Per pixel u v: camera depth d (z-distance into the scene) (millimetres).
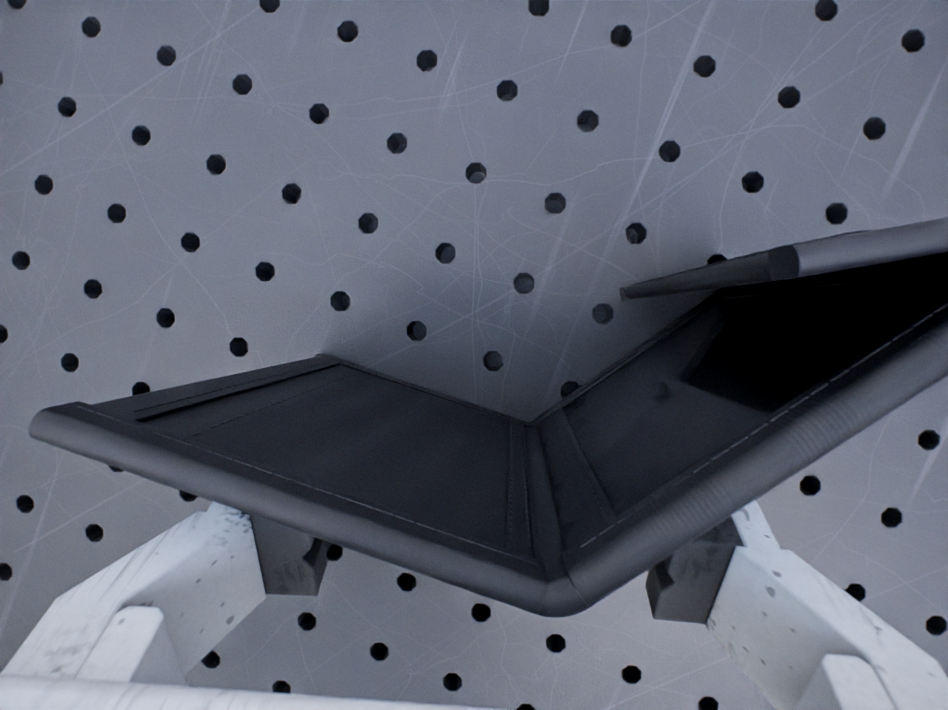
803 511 183
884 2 169
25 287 195
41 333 196
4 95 191
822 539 183
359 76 182
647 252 180
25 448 200
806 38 172
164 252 191
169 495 198
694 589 92
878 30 170
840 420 68
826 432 68
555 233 181
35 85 190
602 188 179
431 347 187
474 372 187
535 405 186
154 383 195
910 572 182
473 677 195
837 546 183
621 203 179
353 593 196
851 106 172
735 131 175
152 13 185
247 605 94
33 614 205
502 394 187
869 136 180
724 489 70
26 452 200
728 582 89
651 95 176
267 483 76
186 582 81
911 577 182
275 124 185
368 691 198
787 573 82
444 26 179
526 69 178
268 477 78
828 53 172
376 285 187
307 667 199
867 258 67
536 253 182
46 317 196
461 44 179
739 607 88
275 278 189
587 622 190
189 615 84
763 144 175
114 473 198
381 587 195
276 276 189
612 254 181
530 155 180
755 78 174
